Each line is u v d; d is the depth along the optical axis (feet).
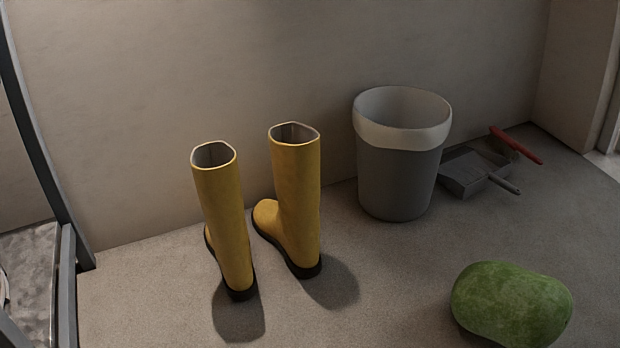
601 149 4.370
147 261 3.339
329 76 3.484
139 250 3.448
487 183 3.928
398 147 3.093
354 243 3.447
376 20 3.367
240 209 2.551
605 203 3.588
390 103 3.733
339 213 3.770
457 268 3.129
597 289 2.723
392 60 3.657
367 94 3.598
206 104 3.160
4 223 2.847
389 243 3.421
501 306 2.211
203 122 3.231
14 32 2.199
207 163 2.689
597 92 3.881
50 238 2.688
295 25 3.109
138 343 2.651
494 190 3.912
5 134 2.519
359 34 3.378
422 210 3.628
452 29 3.741
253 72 3.183
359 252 3.358
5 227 2.868
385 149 3.175
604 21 3.465
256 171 3.695
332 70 3.464
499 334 2.212
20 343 1.359
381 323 2.768
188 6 2.691
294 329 2.770
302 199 2.681
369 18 3.330
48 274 2.389
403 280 3.080
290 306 2.940
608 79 3.794
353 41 3.392
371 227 3.595
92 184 3.074
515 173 4.126
